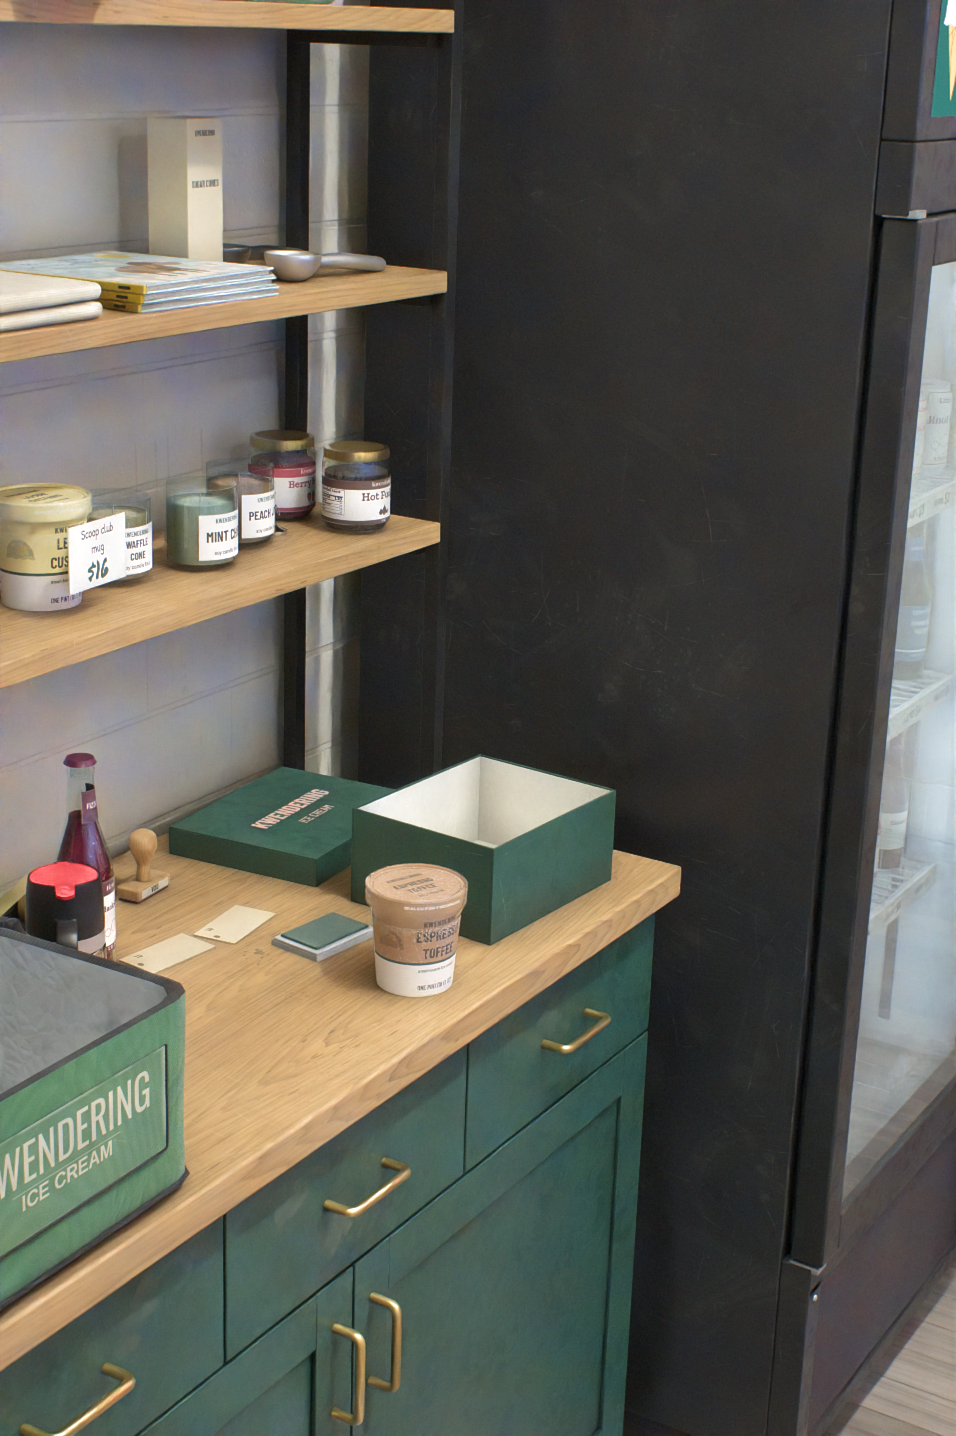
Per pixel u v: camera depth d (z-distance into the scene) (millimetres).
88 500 2082
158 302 2020
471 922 2277
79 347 1926
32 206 2188
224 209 2451
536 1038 2316
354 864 2356
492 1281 2351
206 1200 1786
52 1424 1702
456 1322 2295
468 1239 2282
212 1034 2052
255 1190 1848
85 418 2317
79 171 2237
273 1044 2036
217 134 2238
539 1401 2521
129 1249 1705
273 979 2173
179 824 2483
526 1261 2416
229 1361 1915
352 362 2727
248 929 2286
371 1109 1993
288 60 2465
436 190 2405
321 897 2380
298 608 2661
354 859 2355
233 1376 1920
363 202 2682
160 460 2439
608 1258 2616
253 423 2574
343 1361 2087
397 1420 2221
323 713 2823
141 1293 1773
